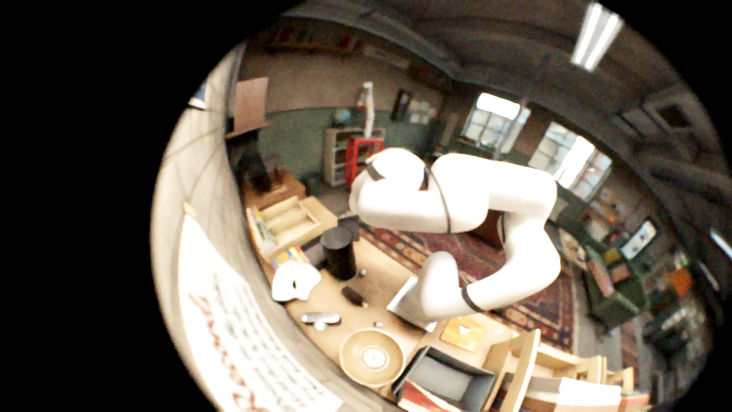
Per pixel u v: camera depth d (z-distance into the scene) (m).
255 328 0.093
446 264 0.351
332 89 1.128
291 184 0.781
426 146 4.030
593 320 1.613
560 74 1.316
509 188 0.200
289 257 0.412
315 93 0.989
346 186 2.025
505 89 2.399
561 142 2.687
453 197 0.178
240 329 0.060
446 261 0.357
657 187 1.609
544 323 1.415
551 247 0.211
